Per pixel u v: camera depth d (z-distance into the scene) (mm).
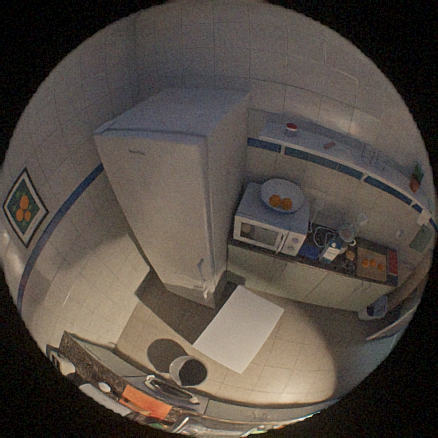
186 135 649
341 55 552
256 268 1642
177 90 1054
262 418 715
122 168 834
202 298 1800
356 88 677
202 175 709
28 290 632
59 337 854
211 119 720
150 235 1209
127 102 1144
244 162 1327
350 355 1406
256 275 1732
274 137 961
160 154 696
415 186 693
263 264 1558
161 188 836
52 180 792
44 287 795
